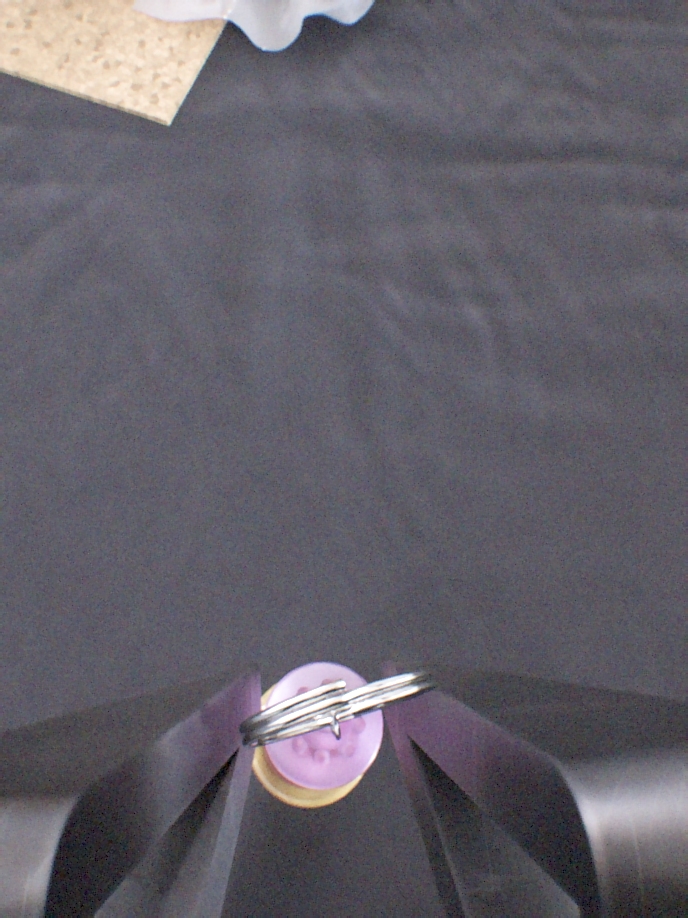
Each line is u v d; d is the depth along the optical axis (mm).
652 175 304
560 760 55
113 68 310
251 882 210
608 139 310
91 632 233
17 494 247
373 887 211
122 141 300
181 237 285
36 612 234
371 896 210
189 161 298
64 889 51
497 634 237
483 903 85
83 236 284
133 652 231
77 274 278
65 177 293
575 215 296
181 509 248
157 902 87
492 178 301
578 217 296
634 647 237
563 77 321
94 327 270
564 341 276
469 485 254
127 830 63
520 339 275
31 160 295
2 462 251
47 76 307
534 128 311
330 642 234
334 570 242
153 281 278
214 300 276
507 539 248
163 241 285
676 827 51
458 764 82
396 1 333
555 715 70
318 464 255
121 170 295
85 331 270
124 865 63
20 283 276
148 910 86
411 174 300
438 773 103
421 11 332
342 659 233
